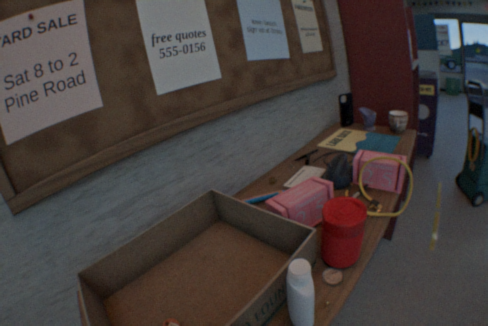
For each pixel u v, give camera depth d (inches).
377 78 36.29
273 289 9.38
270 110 26.08
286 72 25.81
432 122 66.70
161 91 16.18
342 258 11.44
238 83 21.17
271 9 22.31
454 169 60.83
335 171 19.62
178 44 16.21
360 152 19.81
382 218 14.71
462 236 36.10
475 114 37.25
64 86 11.24
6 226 9.67
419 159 76.00
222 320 10.59
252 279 13.09
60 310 12.56
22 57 8.65
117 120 14.37
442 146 78.52
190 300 12.28
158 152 17.81
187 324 10.58
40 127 10.60
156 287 13.62
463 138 77.67
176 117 17.54
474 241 32.43
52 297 12.15
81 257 14.14
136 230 17.40
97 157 13.47
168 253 16.50
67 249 13.29
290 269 7.71
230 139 22.75
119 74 13.75
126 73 14.08
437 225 43.86
